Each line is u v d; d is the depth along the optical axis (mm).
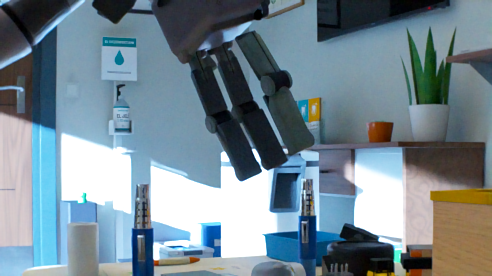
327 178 2774
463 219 640
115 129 3849
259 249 2439
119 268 1084
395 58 3001
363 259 917
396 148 2399
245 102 596
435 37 2756
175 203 4152
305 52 3718
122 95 3884
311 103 3281
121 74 3942
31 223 3822
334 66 3455
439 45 2735
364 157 2633
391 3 2917
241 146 572
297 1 3780
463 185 2452
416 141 2524
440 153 2414
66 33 3918
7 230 3769
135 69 3975
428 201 2390
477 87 2539
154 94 4115
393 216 2488
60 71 3902
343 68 3380
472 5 2557
